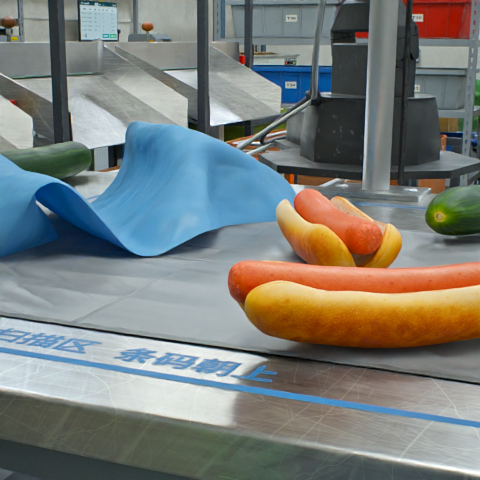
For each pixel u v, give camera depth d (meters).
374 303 0.345
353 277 0.359
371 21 0.698
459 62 7.805
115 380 0.333
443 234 0.554
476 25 4.275
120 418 0.306
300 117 1.008
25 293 0.443
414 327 0.348
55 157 0.781
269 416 0.301
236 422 0.296
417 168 0.838
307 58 8.318
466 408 0.308
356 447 0.278
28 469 0.353
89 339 0.378
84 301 0.430
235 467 0.293
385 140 0.720
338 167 0.842
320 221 0.490
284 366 0.348
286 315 0.342
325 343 0.354
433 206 0.548
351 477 0.277
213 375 0.338
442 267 0.369
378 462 0.272
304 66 5.086
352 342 0.352
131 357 0.356
